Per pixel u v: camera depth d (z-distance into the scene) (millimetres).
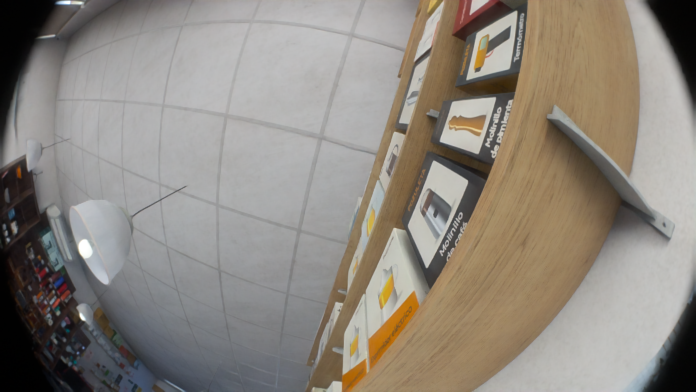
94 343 1665
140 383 2942
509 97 155
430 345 201
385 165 677
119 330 2716
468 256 156
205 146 1167
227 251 1438
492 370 252
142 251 1513
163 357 2647
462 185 219
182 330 1972
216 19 872
